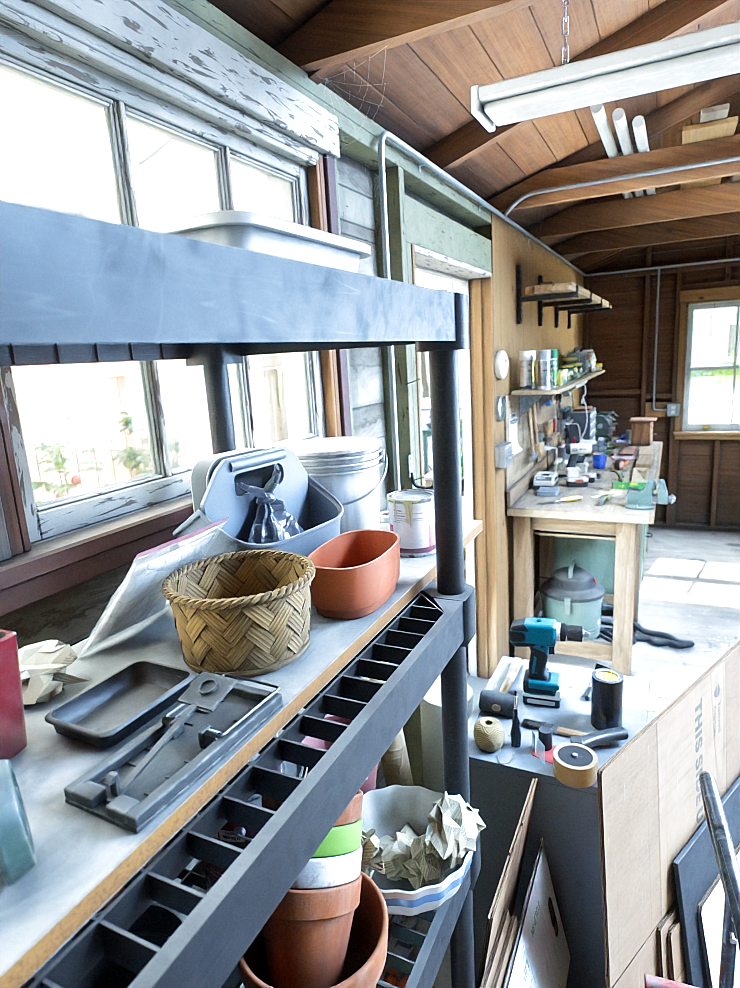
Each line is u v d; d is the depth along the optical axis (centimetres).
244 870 43.9
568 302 371.8
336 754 56.2
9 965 35.8
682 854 138.8
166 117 105.1
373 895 76.7
